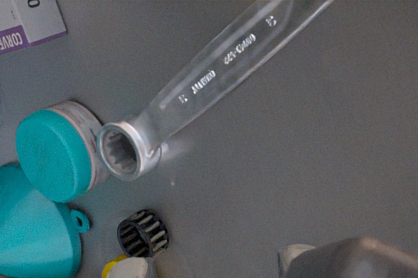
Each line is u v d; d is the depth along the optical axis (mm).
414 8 307
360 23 325
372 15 320
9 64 506
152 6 401
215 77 377
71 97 476
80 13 440
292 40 351
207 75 378
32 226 516
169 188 448
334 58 340
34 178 479
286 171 383
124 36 423
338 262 62
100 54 442
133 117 426
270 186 394
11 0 428
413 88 320
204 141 413
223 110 395
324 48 341
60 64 471
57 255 524
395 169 341
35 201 517
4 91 522
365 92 336
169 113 405
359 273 61
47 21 443
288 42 352
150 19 405
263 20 345
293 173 381
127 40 423
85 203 510
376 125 339
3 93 524
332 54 339
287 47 354
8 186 527
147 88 427
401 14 311
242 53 360
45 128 451
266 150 386
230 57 365
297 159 375
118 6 417
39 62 484
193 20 385
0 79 520
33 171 477
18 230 515
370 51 327
